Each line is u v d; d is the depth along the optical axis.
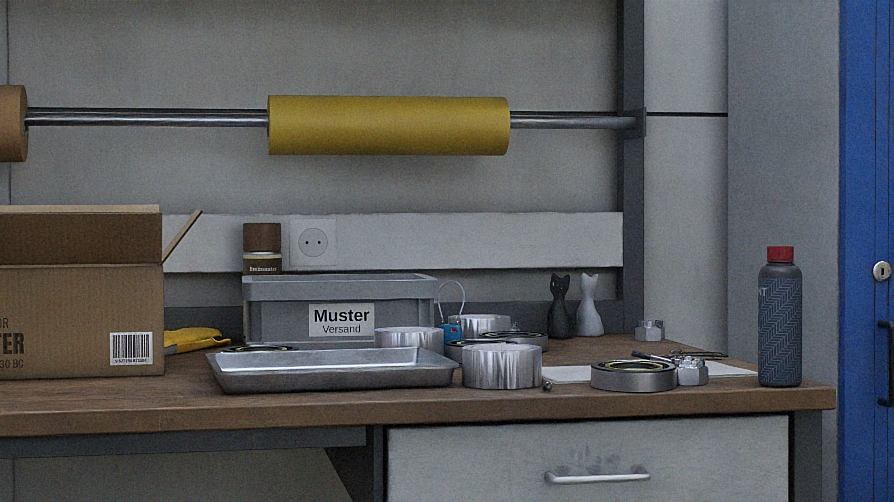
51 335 1.919
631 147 2.539
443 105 2.349
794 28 2.313
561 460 1.757
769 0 2.411
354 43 2.503
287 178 2.488
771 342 1.802
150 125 2.295
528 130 2.565
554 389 1.795
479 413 1.724
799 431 1.833
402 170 2.525
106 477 2.447
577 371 1.959
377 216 2.459
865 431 2.162
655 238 2.616
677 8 2.610
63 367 1.924
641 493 1.777
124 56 2.431
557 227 2.519
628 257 2.545
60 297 1.920
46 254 1.901
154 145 2.444
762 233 2.450
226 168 2.468
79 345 1.927
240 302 2.480
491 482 1.741
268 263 2.346
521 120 2.403
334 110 2.310
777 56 2.380
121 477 2.451
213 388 1.819
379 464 1.743
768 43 2.417
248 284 2.121
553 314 2.441
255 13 2.469
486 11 2.544
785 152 2.353
